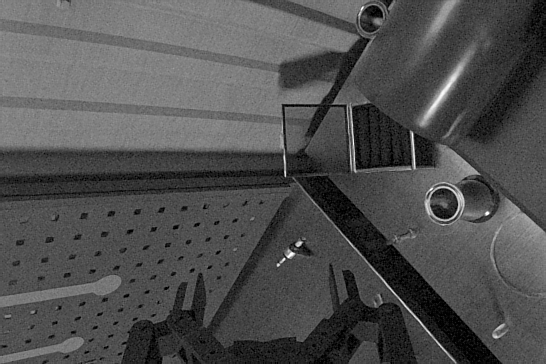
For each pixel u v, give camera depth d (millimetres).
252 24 582
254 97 704
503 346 574
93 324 745
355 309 242
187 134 676
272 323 881
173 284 803
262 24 591
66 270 621
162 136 651
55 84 502
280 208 857
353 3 686
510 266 569
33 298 618
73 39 473
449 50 365
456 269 622
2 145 510
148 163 656
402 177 680
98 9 474
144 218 645
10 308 603
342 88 751
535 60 422
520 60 426
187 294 265
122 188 599
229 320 973
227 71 630
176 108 631
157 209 649
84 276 652
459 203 516
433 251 647
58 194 538
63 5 443
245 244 851
